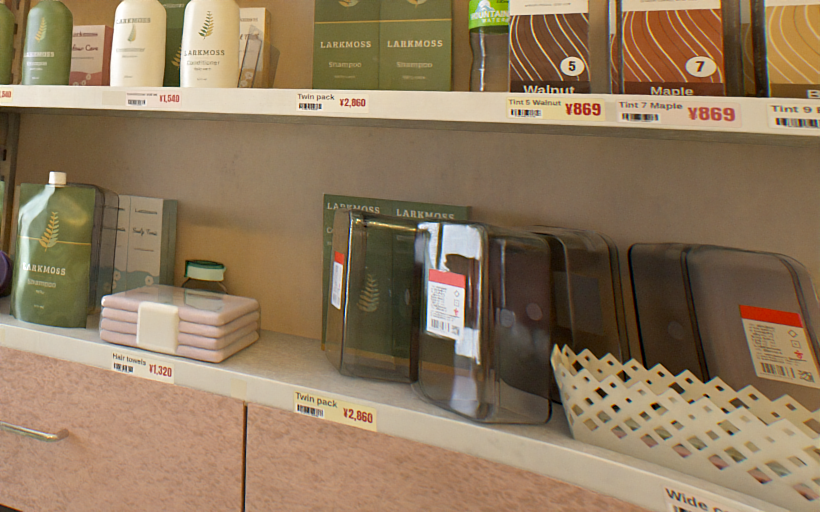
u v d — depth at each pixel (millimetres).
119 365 997
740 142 998
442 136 1167
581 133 1053
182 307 1012
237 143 1314
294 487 873
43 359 1047
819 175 985
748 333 894
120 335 1033
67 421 1016
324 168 1240
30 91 1199
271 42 1314
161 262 1247
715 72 834
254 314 1121
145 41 1160
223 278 1290
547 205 1092
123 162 1412
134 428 971
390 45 1139
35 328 1099
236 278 1279
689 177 1029
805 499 747
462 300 855
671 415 779
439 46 1109
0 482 1049
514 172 1116
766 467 755
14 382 1063
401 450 829
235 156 1312
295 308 1228
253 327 1117
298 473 873
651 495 742
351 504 844
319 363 1035
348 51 1164
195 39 1126
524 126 1024
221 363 982
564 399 821
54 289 1130
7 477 1045
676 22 854
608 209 1060
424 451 819
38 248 1154
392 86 1128
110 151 1428
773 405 859
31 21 1278
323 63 1178
